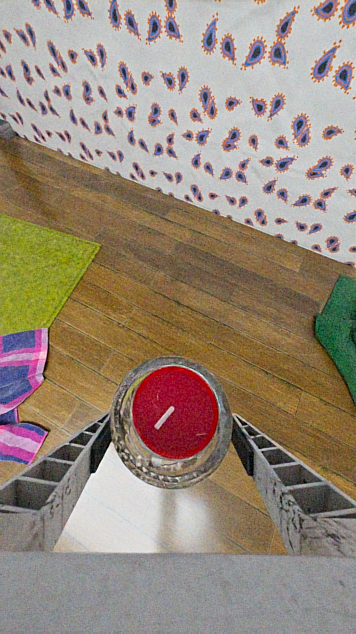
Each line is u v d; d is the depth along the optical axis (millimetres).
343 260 532
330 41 295
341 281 510
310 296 496
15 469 350
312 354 440
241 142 435
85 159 661
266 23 307
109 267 514
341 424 389
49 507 53
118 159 605
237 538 323
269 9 297
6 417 376
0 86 597
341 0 268
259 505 339
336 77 316
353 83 313
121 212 588
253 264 528
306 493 62
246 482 351
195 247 545
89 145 613
